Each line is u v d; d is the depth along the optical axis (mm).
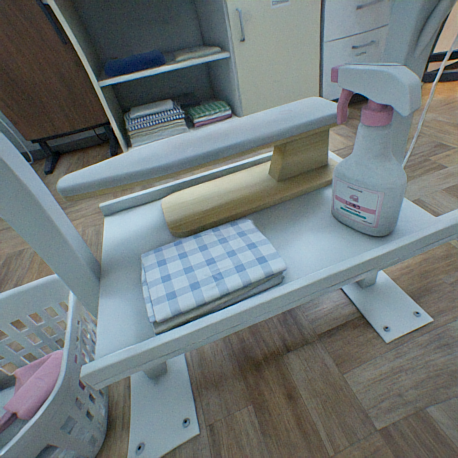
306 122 433
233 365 589
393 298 647
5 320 567
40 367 538
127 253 442
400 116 422
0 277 922
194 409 528
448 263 706
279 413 508
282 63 1361
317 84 1482
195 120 1467
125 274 406
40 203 315
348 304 660
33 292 562
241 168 581
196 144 425
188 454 486
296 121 437
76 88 1464
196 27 1635
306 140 489
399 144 453
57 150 1754
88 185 382
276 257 343
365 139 330
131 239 468
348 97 339
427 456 457
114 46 1557
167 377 583
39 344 617
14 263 968
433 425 478
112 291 384
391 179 337
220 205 483
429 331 583
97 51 1545
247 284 320
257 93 1401
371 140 326
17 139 1589
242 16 1195
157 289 330
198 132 464
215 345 629
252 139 415
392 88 285
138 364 294
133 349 287
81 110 1525
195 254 367
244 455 472
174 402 543
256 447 477
